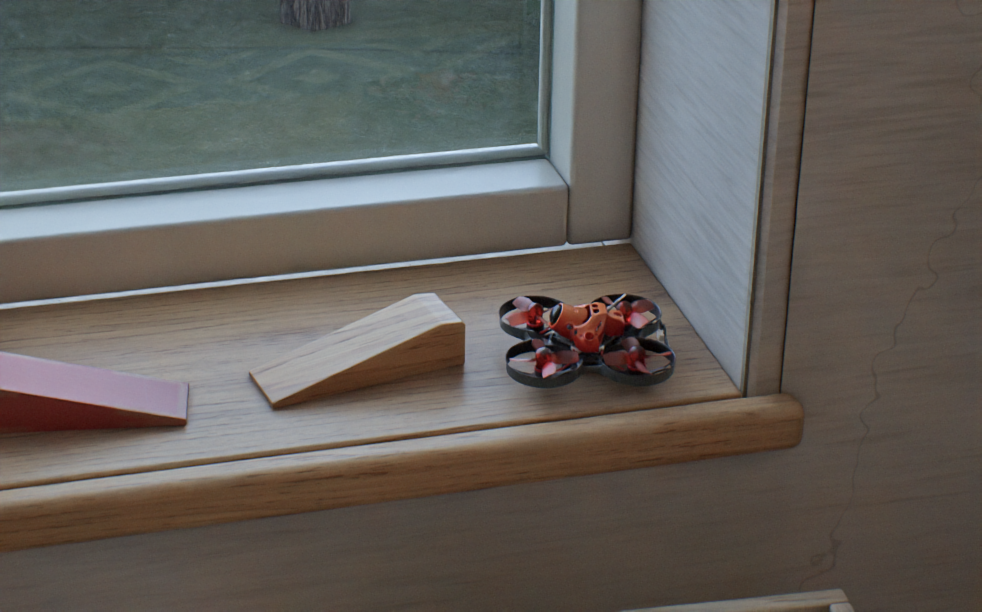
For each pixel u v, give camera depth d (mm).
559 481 1024
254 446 977
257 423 998
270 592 1011
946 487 1091
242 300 1129
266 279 1221
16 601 976
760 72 963
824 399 1043
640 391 1029
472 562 1034
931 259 1021
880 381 1047
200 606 1004
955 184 1004
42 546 939
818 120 968
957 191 1006
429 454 973
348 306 1121
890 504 1086
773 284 1005
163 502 943
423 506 1010
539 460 987
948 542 1109
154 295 1135
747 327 1018
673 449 1004
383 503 1003
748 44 975
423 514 1013
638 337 1045
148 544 980
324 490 963
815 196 987
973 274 1031
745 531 1069
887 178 992
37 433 989
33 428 988
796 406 1017
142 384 1016
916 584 1117
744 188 1000
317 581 1015
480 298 1131
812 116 966
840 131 974
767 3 945
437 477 976
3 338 1085
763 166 976
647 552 1059
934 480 1086
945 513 1099
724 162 1027
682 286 1116
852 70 960
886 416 1058
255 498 955
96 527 940
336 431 991
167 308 1119
